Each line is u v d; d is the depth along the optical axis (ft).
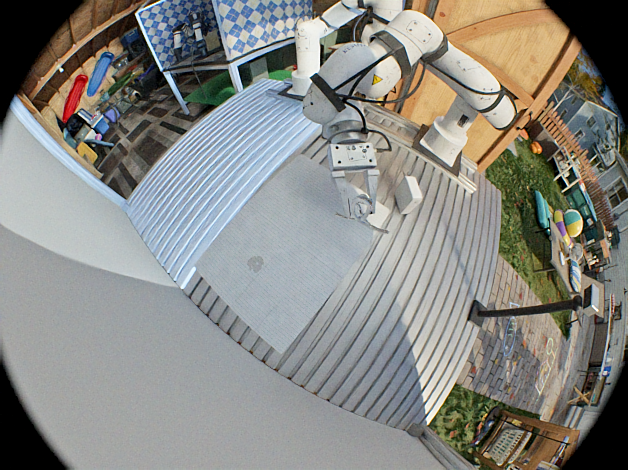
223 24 1.773
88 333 0.256
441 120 1.419
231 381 0.692
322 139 1.722
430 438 0.706
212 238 1.398
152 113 6.403
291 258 1.349
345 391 1.050
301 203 1.486
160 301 0.857
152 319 0.655
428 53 0.561
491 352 3.045
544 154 6.197
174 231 1.425
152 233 1.418
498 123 0.706
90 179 0.938
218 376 0.663
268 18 2.319
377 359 1.121
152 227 1.446
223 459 0.252
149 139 5.525
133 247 1.089
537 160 5.909
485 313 1.050
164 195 1.550
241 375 0.799
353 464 0.428
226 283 1.288
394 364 1.103
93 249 0.567
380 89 0.774
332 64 0.666
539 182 5.165
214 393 0.534
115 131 6.518
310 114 0.911
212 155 1.700
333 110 0.869
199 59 2.794
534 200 4.686
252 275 1.309
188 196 1.532
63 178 0.498
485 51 1.289
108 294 0.486
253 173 1.590
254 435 0.427
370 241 1.389
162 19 1.690
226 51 2.447
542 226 4.013
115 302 0.498
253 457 0.316
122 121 6.864
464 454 1.917
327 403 0.991
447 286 1.270
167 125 5.724
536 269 3.695
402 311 1.251
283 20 2.601
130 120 6.630
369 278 1.303
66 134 3.574
